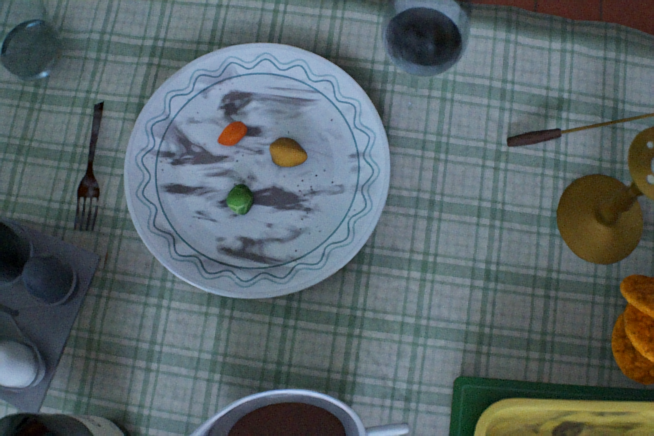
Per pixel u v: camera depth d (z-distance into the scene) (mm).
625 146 766
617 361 685
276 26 802
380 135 753
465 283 733
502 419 674
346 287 735
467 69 786
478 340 719
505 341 717
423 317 726
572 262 737
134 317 730
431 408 703
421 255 742
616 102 777
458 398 700
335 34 798
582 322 722
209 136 773
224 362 718
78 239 752
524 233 746
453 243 744
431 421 699
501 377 709
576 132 771
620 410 640
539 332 721
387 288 735
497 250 742
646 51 785
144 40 807
